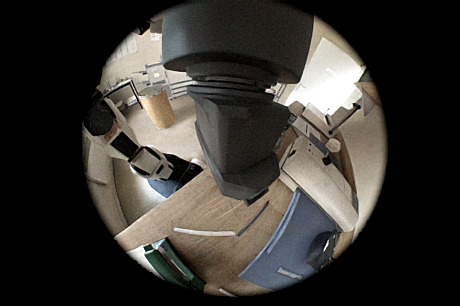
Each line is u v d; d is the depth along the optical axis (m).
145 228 0.097
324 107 1.227
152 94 0.766
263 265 0.078
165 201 0.149
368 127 0.245
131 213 0.488
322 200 0.148
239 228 0.151
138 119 1.241
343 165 0.361
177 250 0.094
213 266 0.088
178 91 1.711
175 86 1.571
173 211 0.142
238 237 0.138
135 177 0.733
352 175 0.255
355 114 0.433
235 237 0.135
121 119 0.196
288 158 0.215
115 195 0.472
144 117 1.303
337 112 0.486
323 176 0.158
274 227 0.159
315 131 0.506
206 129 0.052
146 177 0.370
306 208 0.157
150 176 0.412
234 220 0.160
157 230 0.106
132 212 0.500
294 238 0.113
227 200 0.184
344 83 0.719
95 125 0.093
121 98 1.090
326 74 0.853
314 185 0.158
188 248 0.104
